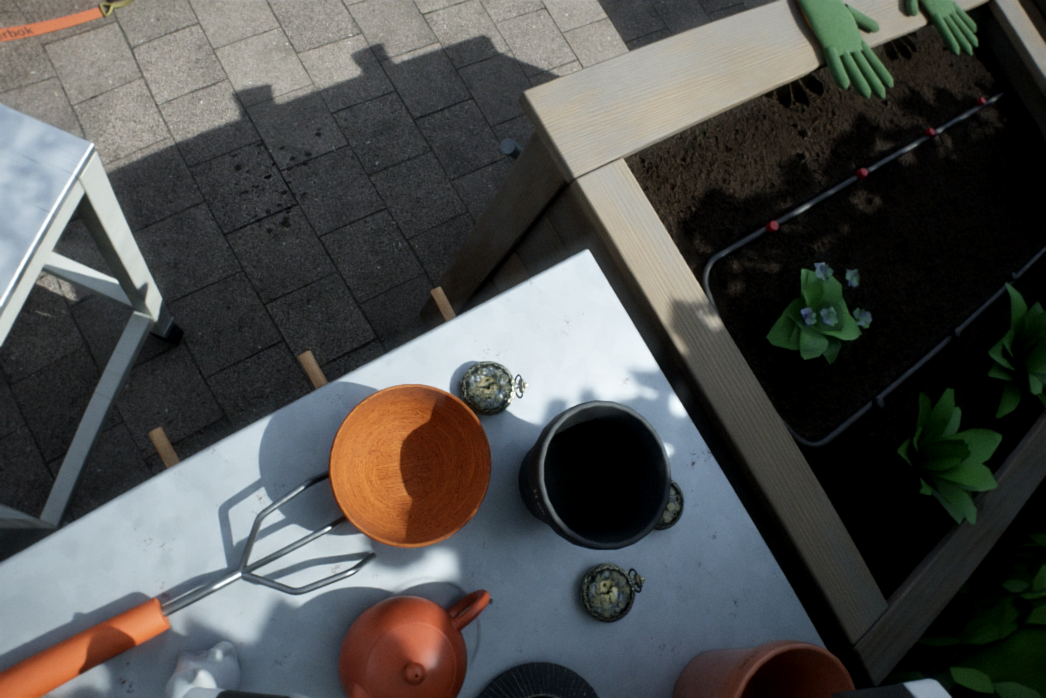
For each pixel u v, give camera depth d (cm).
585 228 83.0
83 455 103.0
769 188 92.9
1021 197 113.7
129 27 140.8
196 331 132.6
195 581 49.4
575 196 76.2
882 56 108.6
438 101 162.2
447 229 155.4
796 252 91.6
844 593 74.1
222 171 141.3
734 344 76.7
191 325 132.5
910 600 77.0
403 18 164.3
